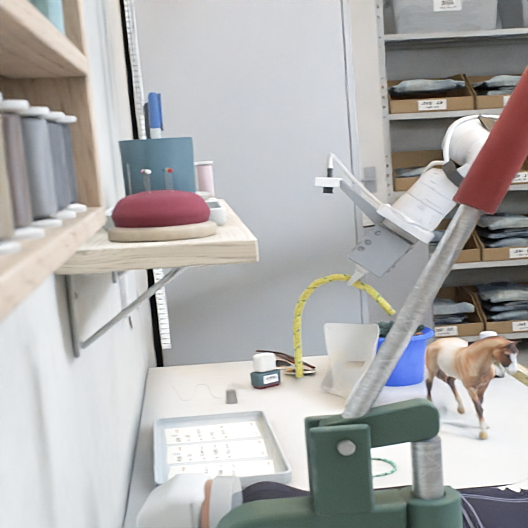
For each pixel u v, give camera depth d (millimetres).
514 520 887
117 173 1415
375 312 3304
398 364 1479
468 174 562
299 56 1950
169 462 1176
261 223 1998
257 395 1483
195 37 1929
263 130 1968
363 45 3769
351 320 2046
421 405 577
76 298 741
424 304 568
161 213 693
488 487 996
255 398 1466
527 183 4330
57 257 333
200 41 1931
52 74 498
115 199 1327
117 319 746
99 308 971
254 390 1515
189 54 1933
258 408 1409
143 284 1843
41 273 295
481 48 4654
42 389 585
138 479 1132
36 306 591
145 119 968
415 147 4707
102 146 1193
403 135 4693
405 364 1480
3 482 452
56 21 481
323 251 2017
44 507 554
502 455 1145
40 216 391
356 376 1446
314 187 1995
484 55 4661
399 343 570
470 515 892
